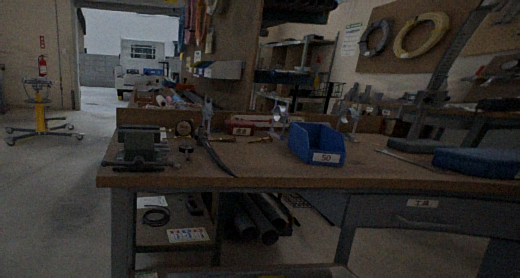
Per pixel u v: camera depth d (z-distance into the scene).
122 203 0.727
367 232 2.089
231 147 0.967
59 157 3.223
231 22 1.506
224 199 1.413
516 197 0.857
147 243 1.458
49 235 1.828
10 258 1.612
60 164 3.018
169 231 1.569
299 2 1.388
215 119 1.215
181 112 1.188
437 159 0.893
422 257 1.890
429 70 3.039
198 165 0.775
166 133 1.105
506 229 0.879
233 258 1.710
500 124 2.136
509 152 0.879
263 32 2.371
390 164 0.888
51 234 1.839
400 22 3.364
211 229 1.614
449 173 0.829
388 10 3.518
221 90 1.661
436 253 1.956
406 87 3.242
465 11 2.905
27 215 2.039
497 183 0.801
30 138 3.876
